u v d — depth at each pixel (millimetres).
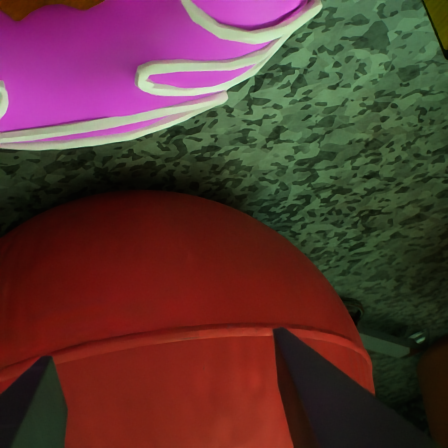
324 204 294
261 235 242
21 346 209
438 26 187
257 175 269
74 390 201
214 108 235
